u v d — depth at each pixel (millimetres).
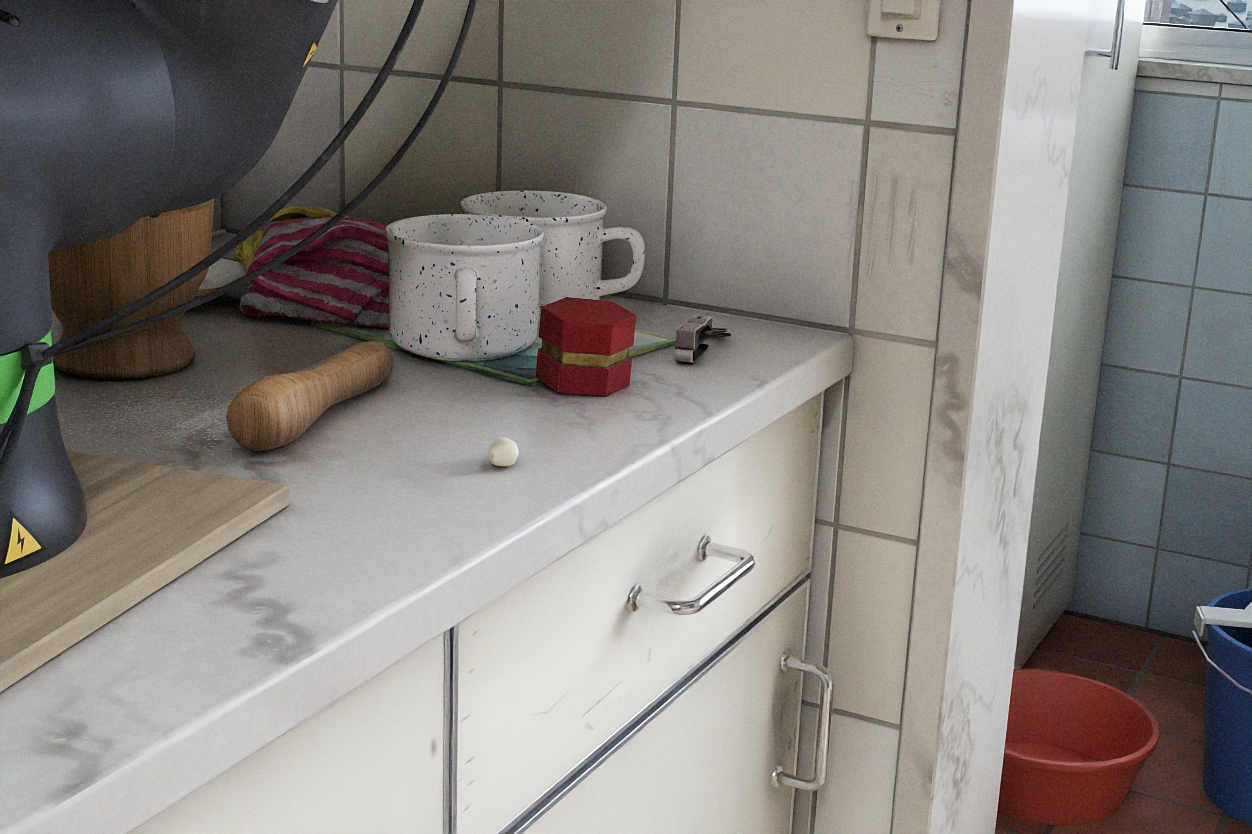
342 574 811
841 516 1311
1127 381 2908
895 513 1290
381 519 880
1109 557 2999
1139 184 2820
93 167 785
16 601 741
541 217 1304
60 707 677
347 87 1424
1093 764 2312
